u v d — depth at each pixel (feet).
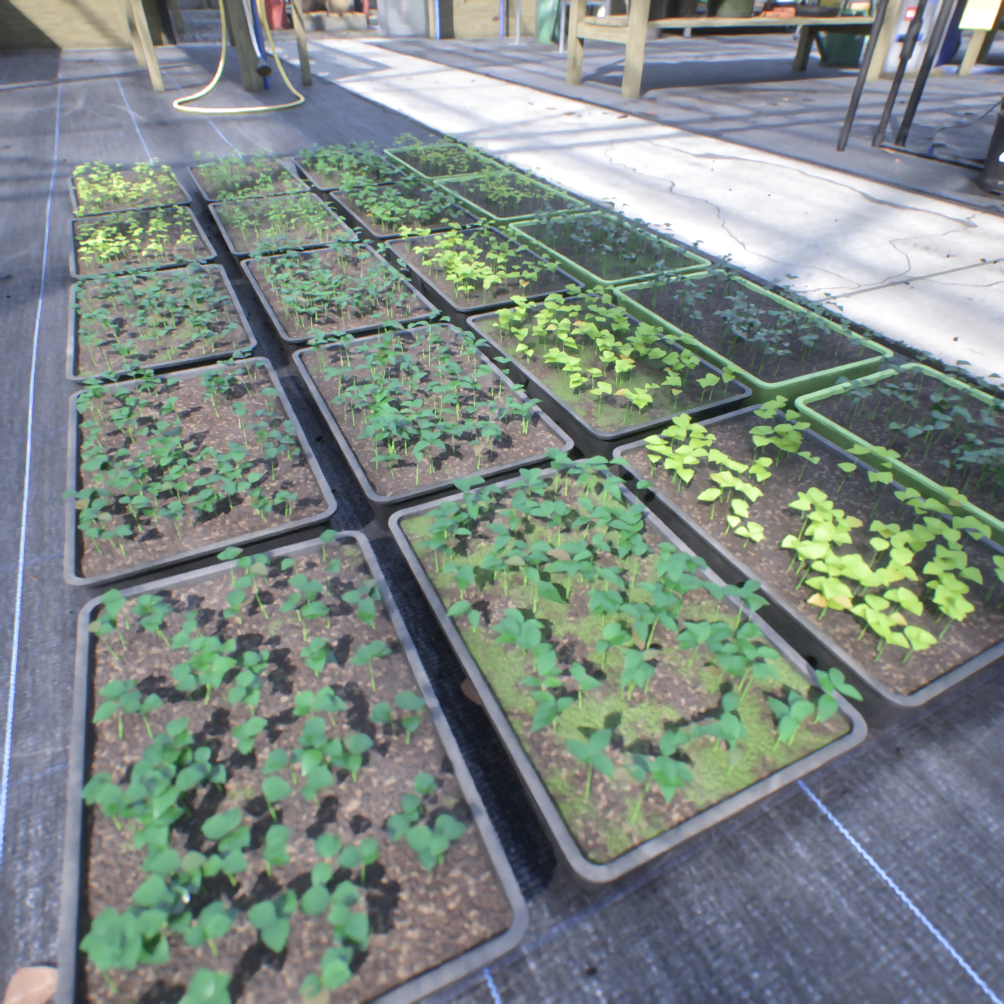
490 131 7.849
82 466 2.022
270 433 2.256
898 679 1.607
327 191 5.066
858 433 2.460
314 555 1.924
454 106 9.257
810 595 1.814
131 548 1.939
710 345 3.035
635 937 1.307
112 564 1.881
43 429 2.714
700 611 1.764
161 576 1.914
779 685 1.589
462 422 2.495
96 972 1.120
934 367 3.228
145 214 4.521
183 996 1.095
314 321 3.199
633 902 1.356
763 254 4.511
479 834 1.297
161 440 2.208
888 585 1.822
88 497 1.957
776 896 1.367
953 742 1.646
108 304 3.325
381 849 1.280
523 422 2.411
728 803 1.339
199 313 3.263
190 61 13.258
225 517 2.051
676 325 3.208
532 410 2.542
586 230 4.057
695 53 15.725
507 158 6.731
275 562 1.896
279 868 1.253
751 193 5.761
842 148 7.126
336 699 1.454
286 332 3.094
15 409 2.832
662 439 2.390
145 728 1.482
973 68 12.911
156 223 4.085
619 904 1.353
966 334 3.537
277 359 3.219
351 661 1.517
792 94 10.504
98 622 1.571
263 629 1.706
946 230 4.982
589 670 1.616
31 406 2.853
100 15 14.940
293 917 1.187
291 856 1.274
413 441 2.395
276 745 1.444
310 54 14.603
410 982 1.098
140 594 1.779
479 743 1.632
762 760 1.431
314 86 10.639
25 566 2.096
